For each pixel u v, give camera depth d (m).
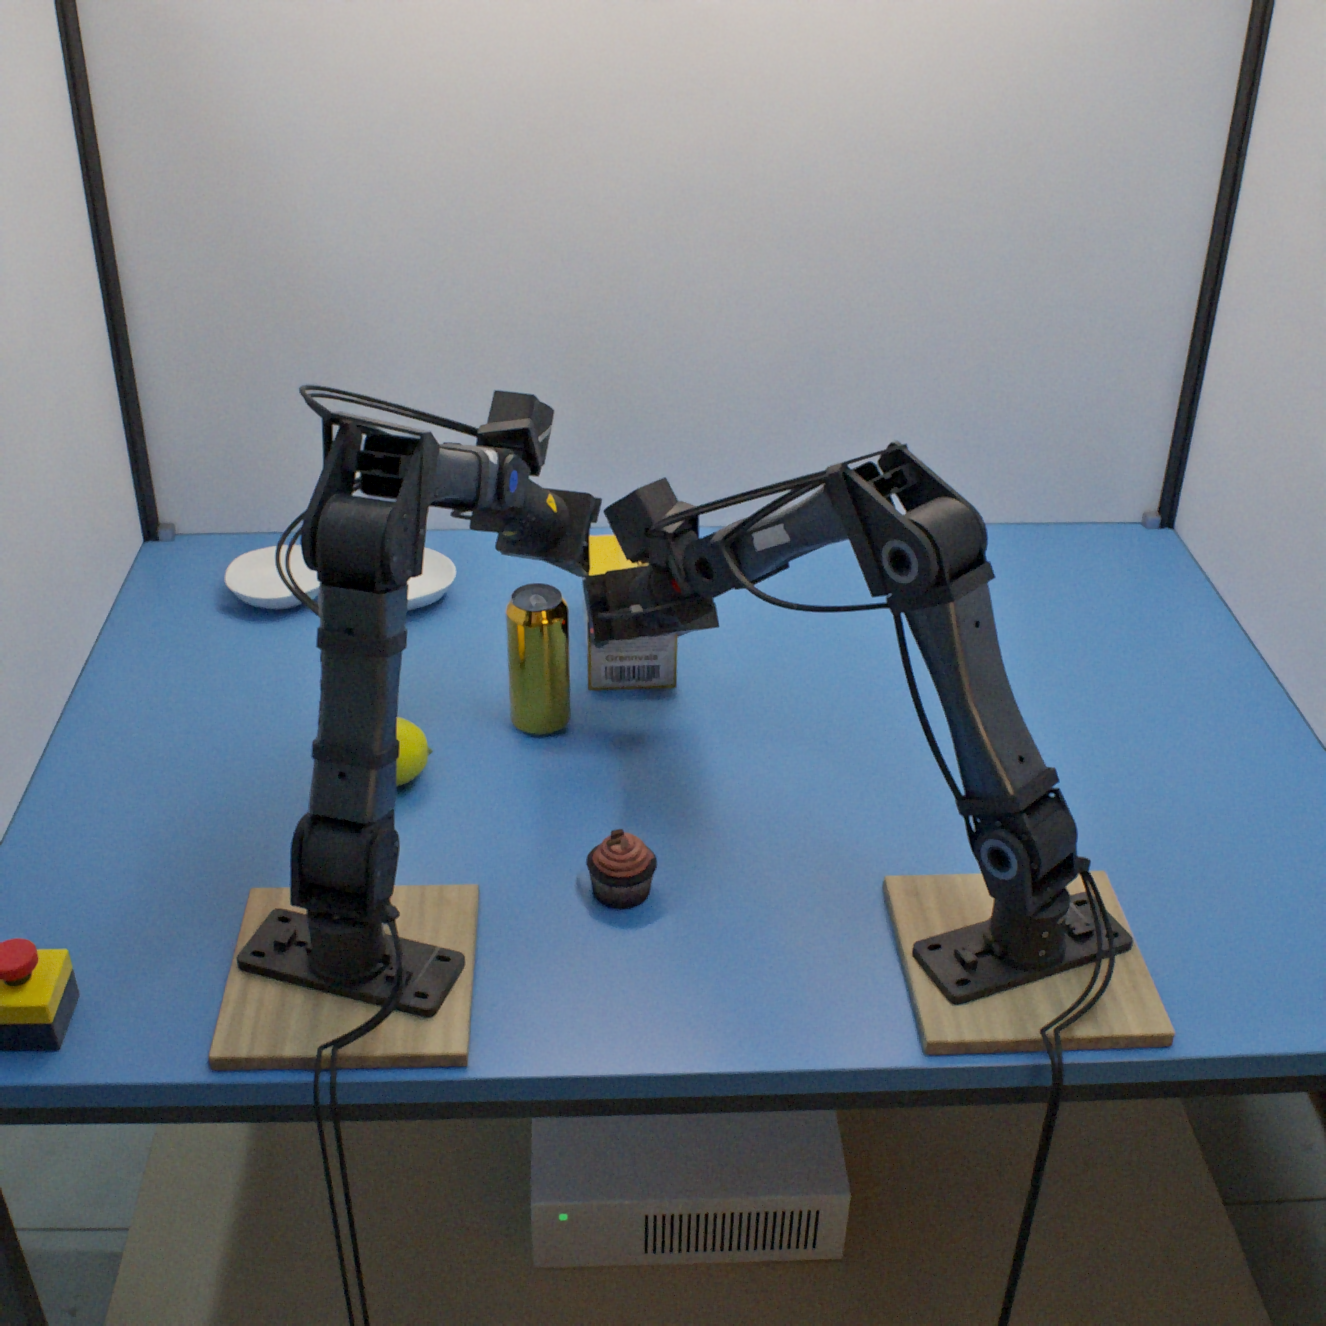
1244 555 1.875
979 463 2.063
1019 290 1.937
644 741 1.681
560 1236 1.822
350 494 1.289
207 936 1.421
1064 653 1.834
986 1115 2.053
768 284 1.923
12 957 1.281
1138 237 1.904
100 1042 1.309
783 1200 1.802
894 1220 1.912
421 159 1.826
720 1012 1.344
